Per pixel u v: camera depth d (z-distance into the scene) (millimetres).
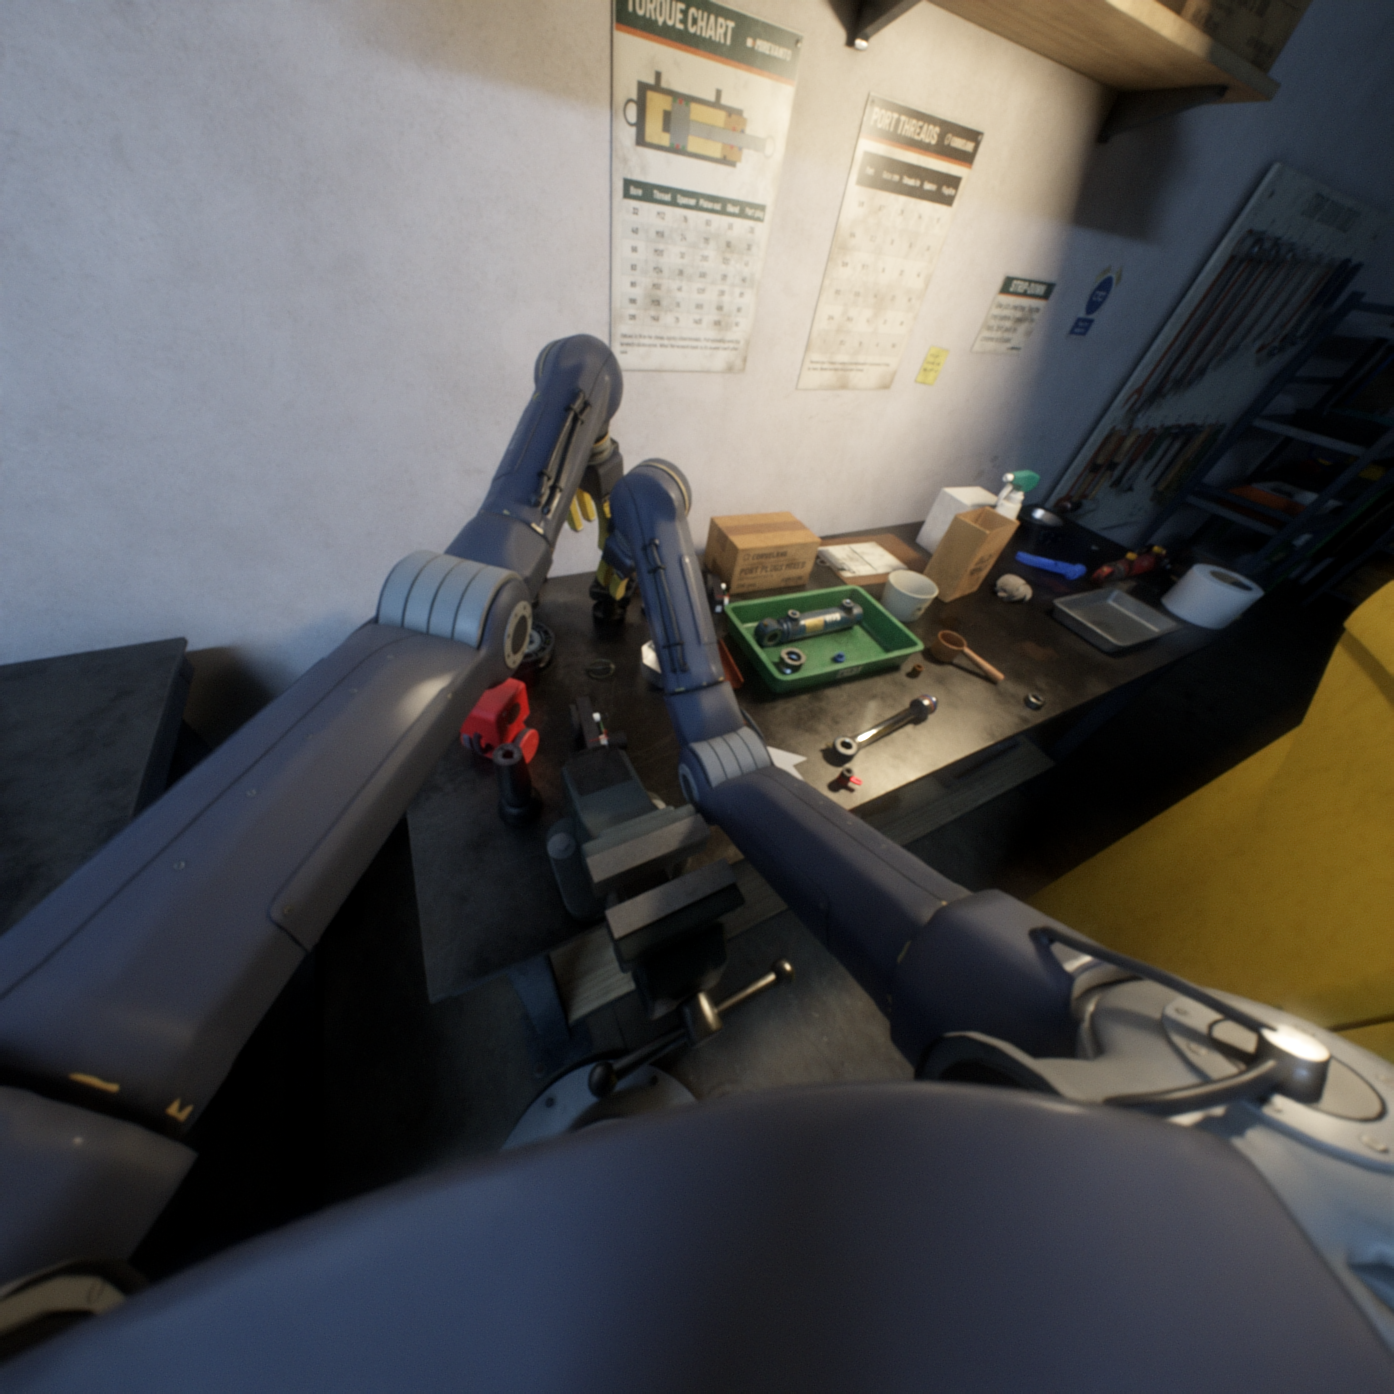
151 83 503
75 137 505
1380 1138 141
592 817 549
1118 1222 96
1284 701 2640
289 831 221
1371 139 1359
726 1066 1207
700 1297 83
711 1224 89
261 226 597
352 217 625
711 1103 104
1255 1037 174
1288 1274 94
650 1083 1128
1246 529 3426
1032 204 1034
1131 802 1988
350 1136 1043
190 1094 178
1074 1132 105
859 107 785
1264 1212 100
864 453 1302
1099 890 1054
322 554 876
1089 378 1513
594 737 716
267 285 631
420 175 626
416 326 724
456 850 609
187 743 844
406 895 1402
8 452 629
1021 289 1166
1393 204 1610
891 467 1385
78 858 550
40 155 503
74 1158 142
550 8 584
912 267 1006
